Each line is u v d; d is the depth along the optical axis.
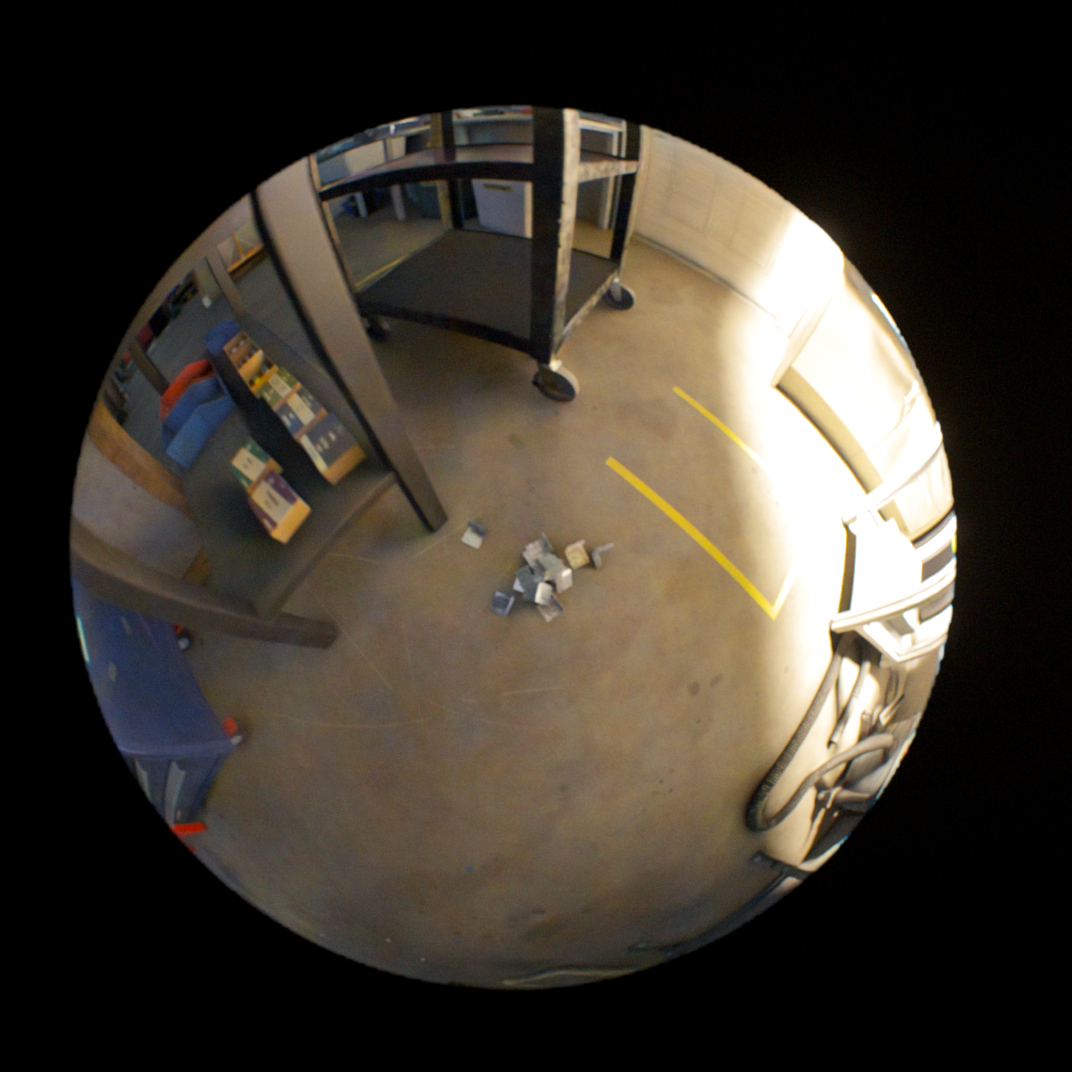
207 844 0.482
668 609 0.777
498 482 0.865
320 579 0.807
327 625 0.761
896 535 0.554
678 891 0.537
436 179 0.358
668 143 0.411
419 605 0.789
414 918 0.528
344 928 0.458
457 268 0.862
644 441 0.894
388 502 0.857
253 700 0.718
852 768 0.496
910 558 0.532
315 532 0.521
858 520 0.718
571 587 0.796
